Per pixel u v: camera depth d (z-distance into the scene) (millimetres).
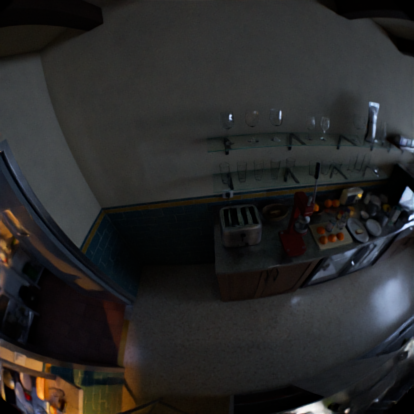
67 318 1540
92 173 1239
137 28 574
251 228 1077
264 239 1208
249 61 733
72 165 1120
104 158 1155
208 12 527
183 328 1502
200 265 2103
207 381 1014
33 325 1304
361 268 1390
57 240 945
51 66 604
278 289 1425
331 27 443
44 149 815
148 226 1652
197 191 1362
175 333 1463
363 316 1056
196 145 1108
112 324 1545
